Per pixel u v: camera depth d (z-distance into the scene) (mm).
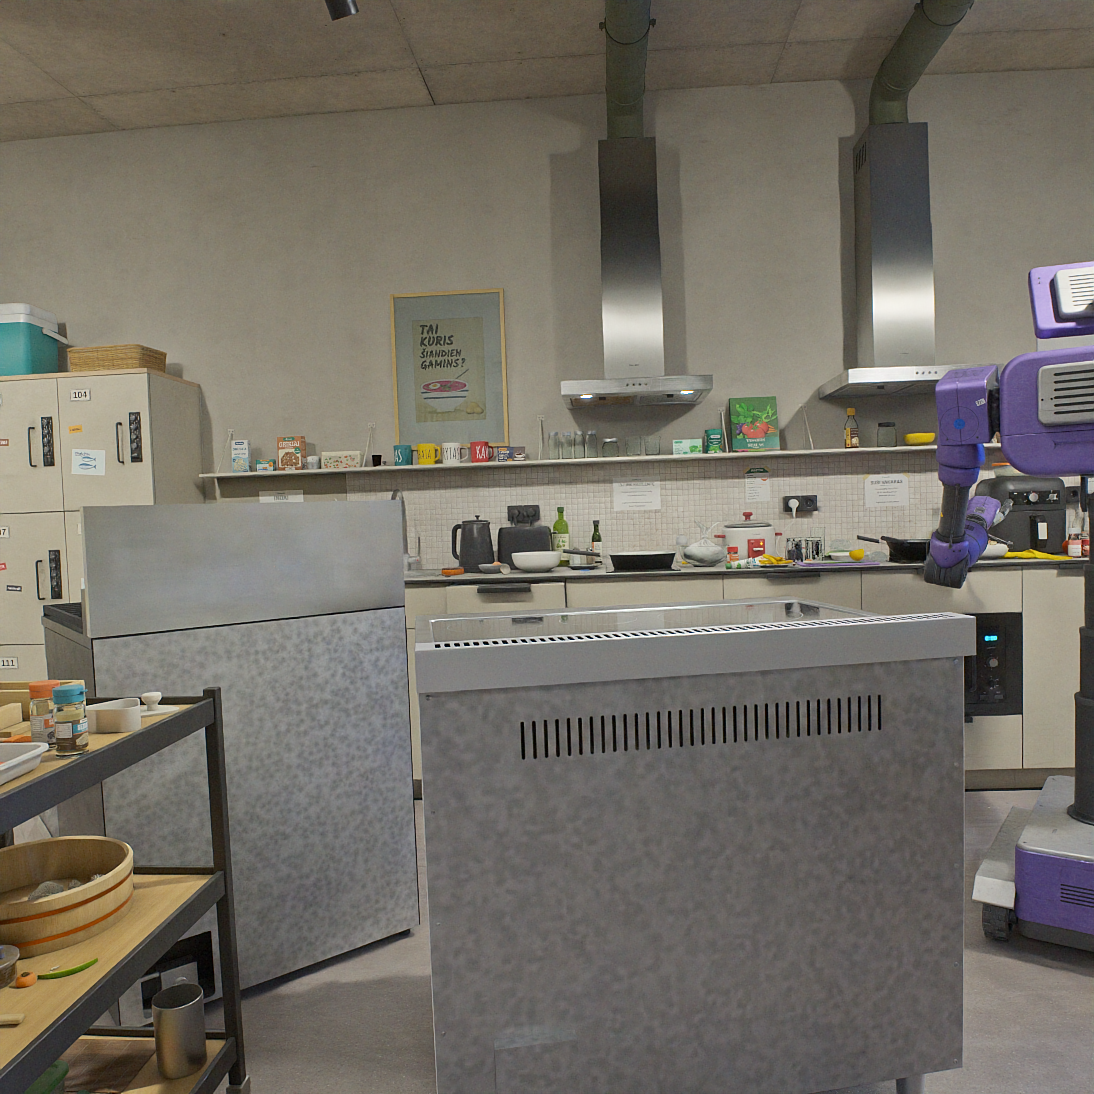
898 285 3506
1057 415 2132
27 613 3591
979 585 3194
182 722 1421
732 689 1362
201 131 3913
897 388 3534
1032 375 2205
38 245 3992
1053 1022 1805
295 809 2088
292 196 3899
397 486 3924
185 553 1917
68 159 3962
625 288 3582
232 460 3865
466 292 3845
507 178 3830
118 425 3523
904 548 3323
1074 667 3185
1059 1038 1749
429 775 1291
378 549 2223
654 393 3434
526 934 1325
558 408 3865
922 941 1436
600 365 3843
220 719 1554
